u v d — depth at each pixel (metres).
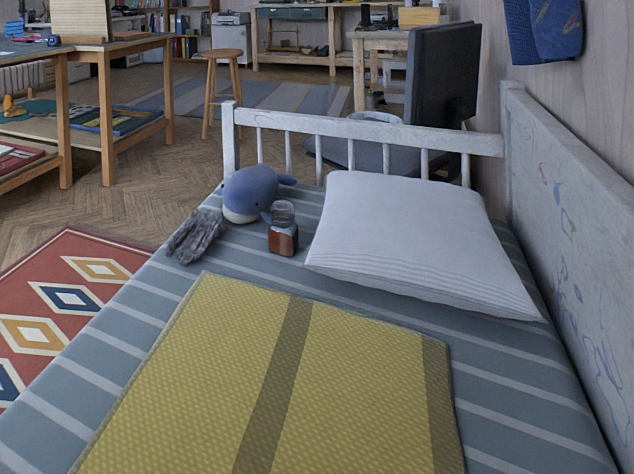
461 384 0.554
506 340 0.620
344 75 4.488
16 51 1.916
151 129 2.401
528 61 0.738
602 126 0.599
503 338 0.623
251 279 0.771
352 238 0.734
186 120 3.074
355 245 0.721
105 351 0.625
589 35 0.634
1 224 1.726
